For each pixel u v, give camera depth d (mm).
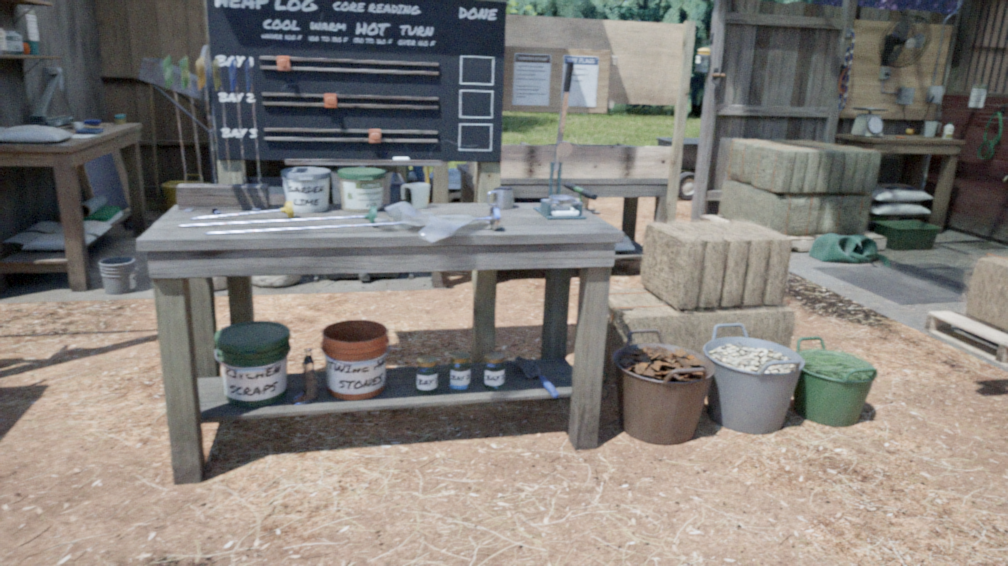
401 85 2776
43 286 4379
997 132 6540
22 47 4438
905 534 2293
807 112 6774
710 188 6842
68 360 3348
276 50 2643
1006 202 6471
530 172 4568
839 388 2907
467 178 4718
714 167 6790
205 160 6875
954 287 5061
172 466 2387
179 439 2367
